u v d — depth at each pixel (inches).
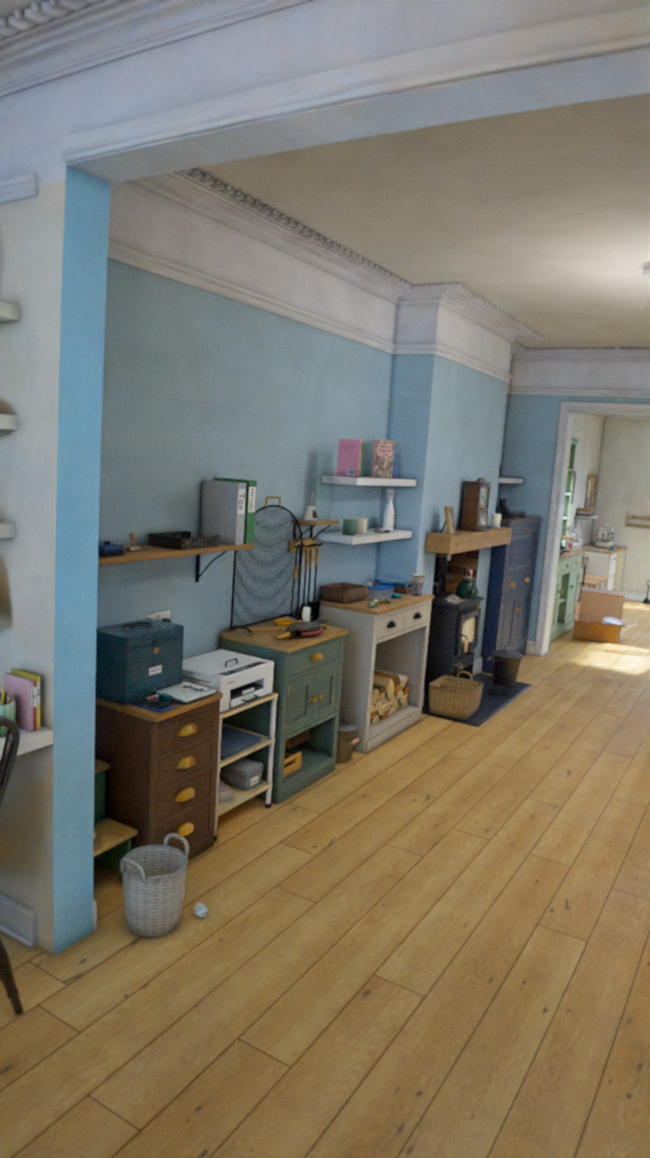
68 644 94.11
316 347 167.06
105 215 89.64
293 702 147.88
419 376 195.02
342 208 132.23
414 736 190.34
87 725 98.61
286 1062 83.48
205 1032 87.14
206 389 138.18
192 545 127.45
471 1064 84.77
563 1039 89.38
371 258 164.11
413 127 69.08
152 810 115.54
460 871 127.26
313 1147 72.67
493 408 234.19
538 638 282.09
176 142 76.03
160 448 130.22
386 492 203.06
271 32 68.59
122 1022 87.66
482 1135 75.16
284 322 155.69
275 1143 72.83
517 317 215.67
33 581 93.12
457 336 202.97
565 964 103.85
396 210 131.28
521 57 56.76
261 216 137.96
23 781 98.12
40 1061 80.72
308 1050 85.49
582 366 265.39
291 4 66.92
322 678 156.41
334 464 180.43
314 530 176.78
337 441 180.18
